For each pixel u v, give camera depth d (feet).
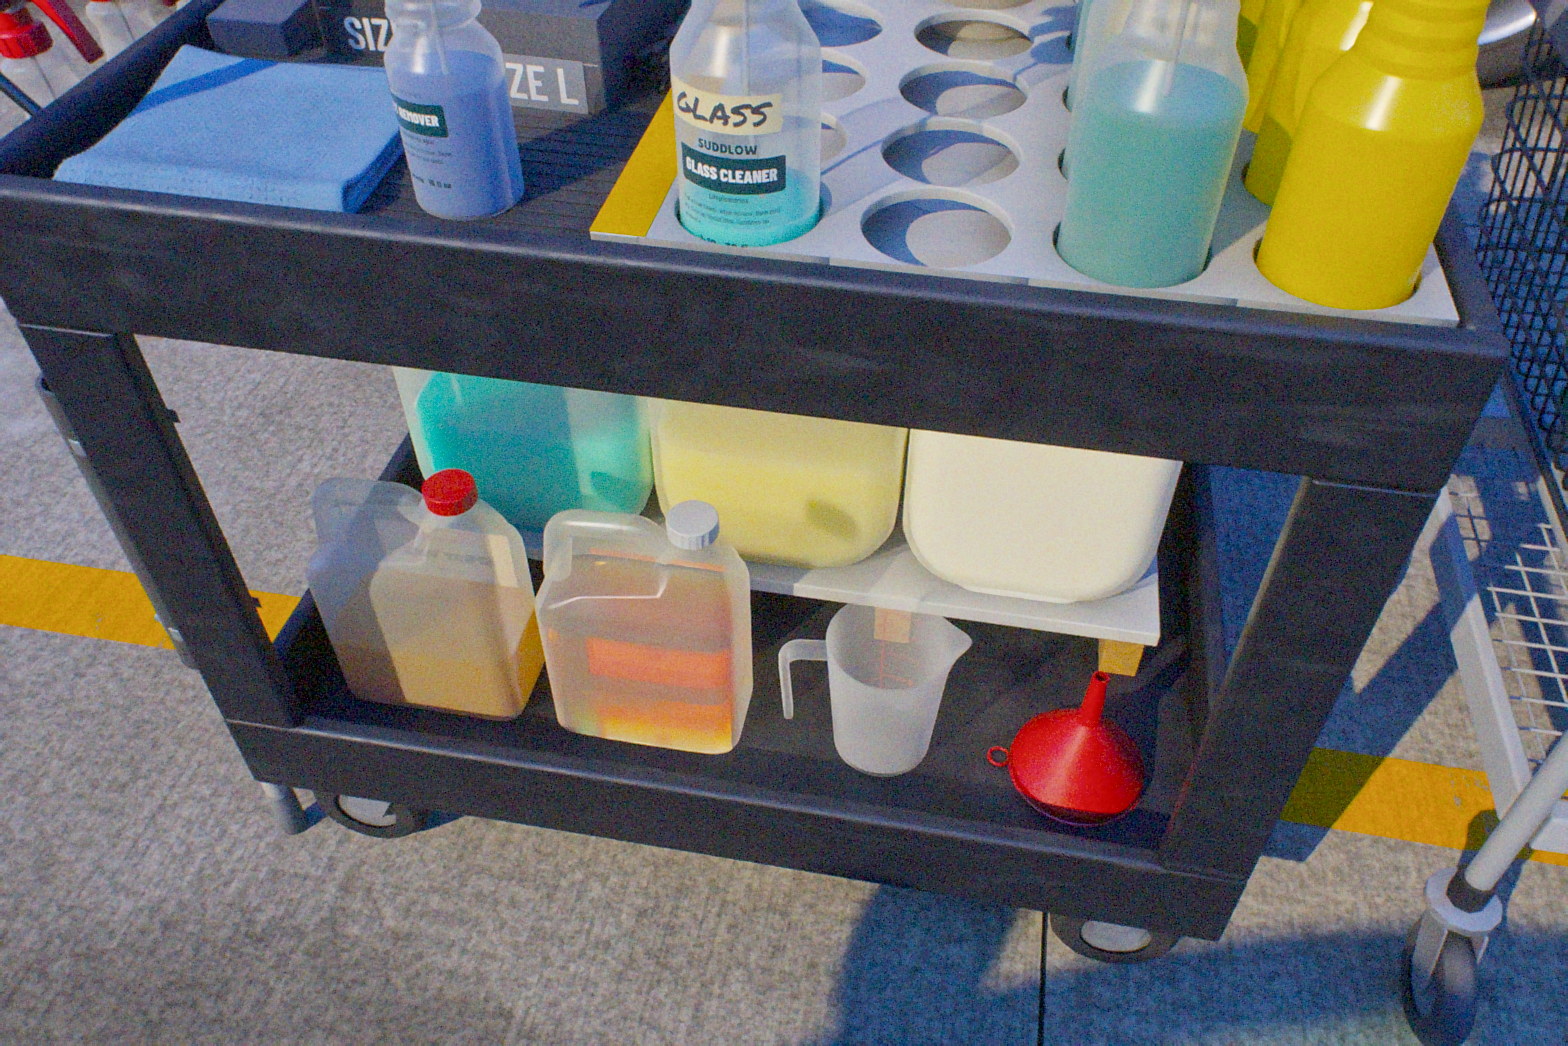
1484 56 8.631
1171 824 3.335
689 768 3.943
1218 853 3.338
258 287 2.584
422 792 3.880
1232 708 2.932
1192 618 4.286
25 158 2.682
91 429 2.984
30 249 2.627
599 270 2.397
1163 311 2.256
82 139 2.836
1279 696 2.874
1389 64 2.035
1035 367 2.368
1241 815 3.206
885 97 2.870
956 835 3.521
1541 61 8.601
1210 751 3.055
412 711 4.100
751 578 4.227
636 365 2.543
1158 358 2.305
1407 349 2.203
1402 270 2.232
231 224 2.485
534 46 2.899
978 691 4.174
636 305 2.439
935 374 2.422
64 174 2.648
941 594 4.176
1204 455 2.439
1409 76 2.027
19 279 2.692
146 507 3.151
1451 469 2.363
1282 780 3.080
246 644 3.492
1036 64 3.001
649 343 2.498
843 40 3.332
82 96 2.838
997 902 3.713
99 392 2.890
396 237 2.437
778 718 4.087
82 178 2.635
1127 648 4.134
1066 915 3.694
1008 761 3.958
